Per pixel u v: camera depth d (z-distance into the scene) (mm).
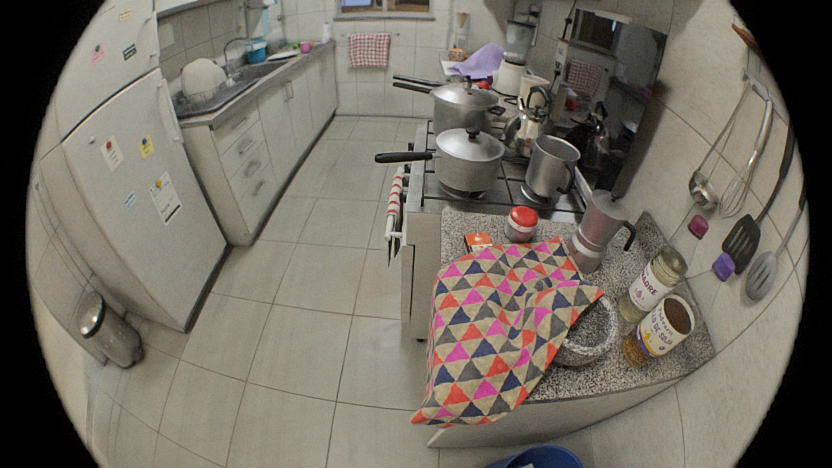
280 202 2032
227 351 1229
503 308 492
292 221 1898
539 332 388
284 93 1793
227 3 1424
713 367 332
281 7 2190
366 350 1320
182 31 1121
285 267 1628
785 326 149
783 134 150
